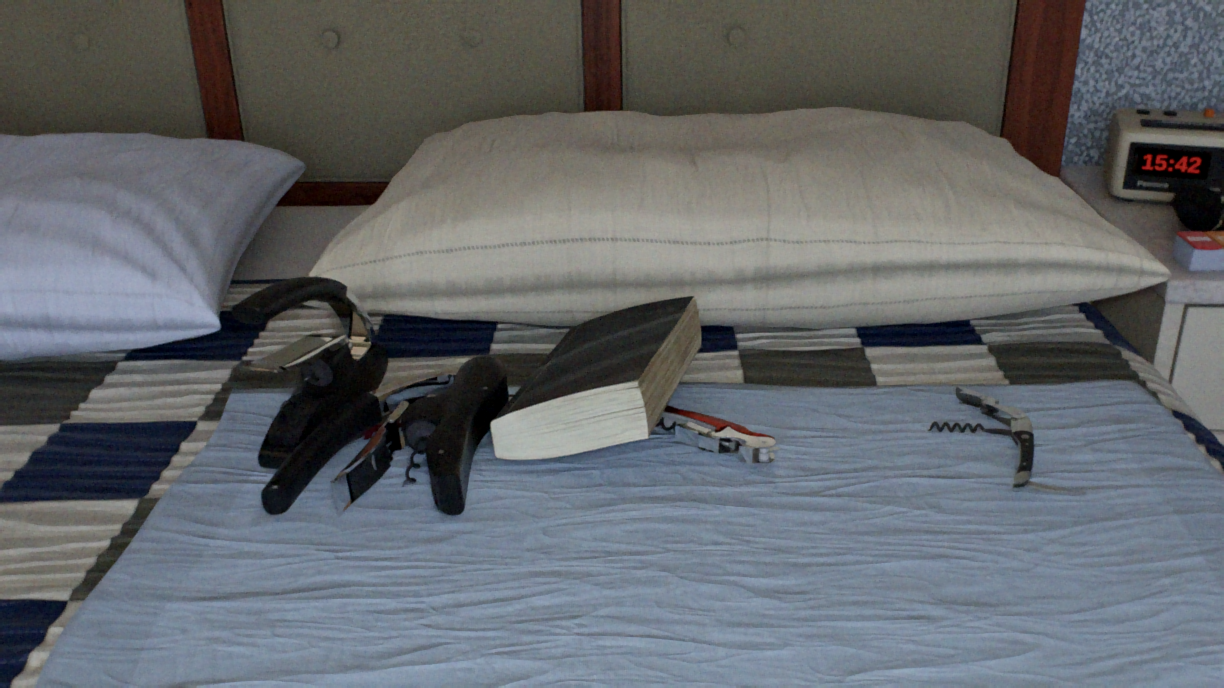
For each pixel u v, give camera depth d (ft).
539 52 4.390
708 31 4.320
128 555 2.237
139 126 4.627
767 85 4.385
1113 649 1.941
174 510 2.382
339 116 4.548
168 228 3.023
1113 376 2.900
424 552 2.237
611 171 3.049
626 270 2.960
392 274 2.969
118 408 2.840
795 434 2.637
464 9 4.335
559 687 1.883
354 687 1.891
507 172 3.112
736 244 2.929
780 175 3.012
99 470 2.554
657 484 2.450
